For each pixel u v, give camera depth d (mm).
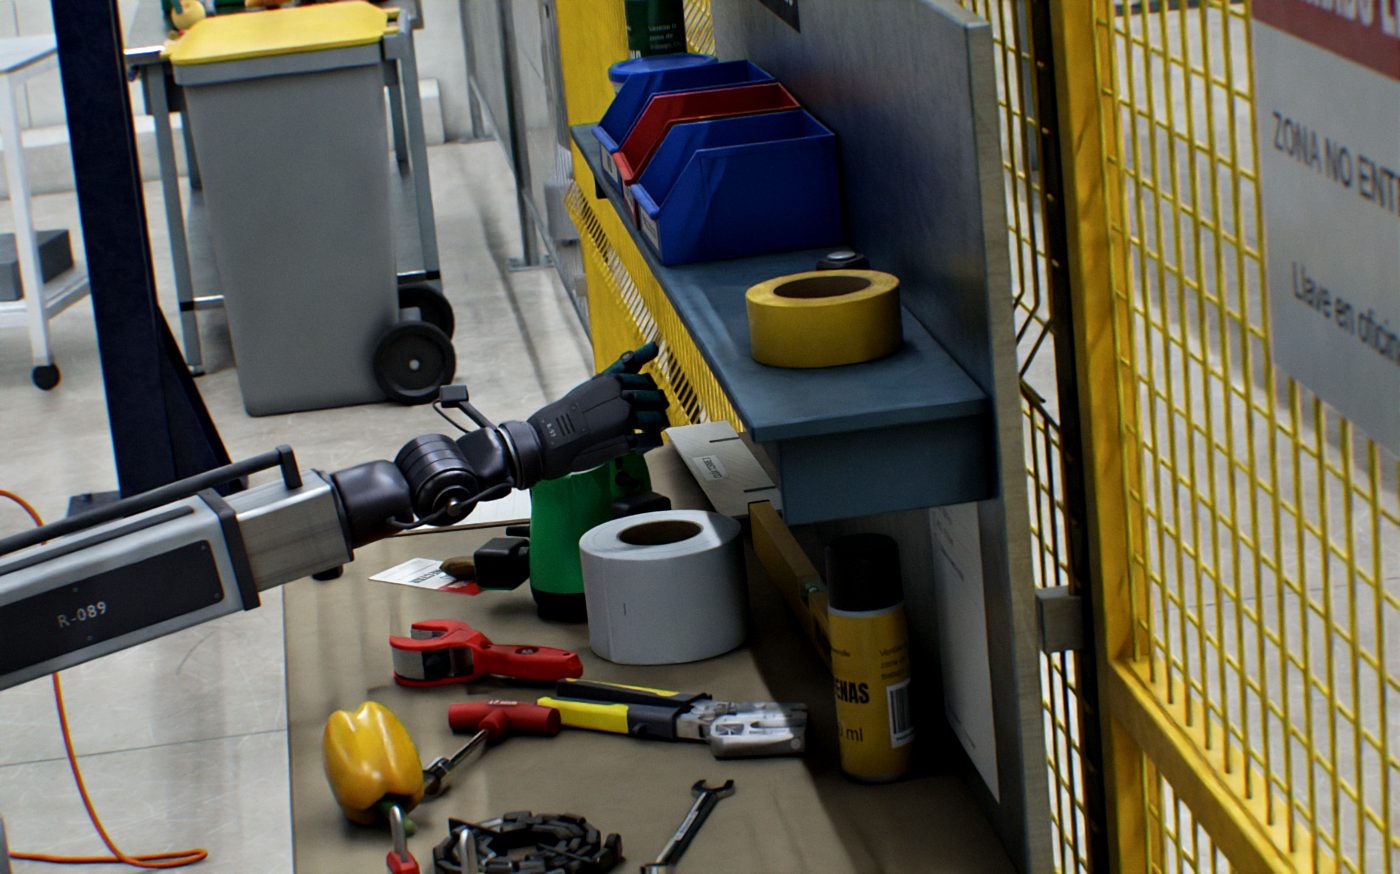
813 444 2442
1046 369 7681
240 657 6192
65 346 8968
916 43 2533
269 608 6473
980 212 2376
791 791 2768
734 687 3034
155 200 11025
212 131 7748
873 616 2725
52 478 7609
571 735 2952
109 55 6751
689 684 3054
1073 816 2649
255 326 7900
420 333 7896
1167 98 2175
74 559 2942
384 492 3032
